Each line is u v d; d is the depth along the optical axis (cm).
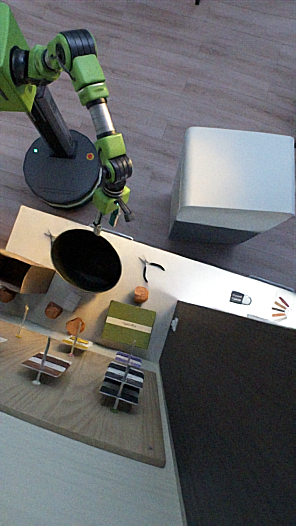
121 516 35.1
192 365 63.9
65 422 52.2
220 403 40.2
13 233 134.6
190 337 75.8
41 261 133.4
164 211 222.2
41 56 82.3
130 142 226.8
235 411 34.4
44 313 131.5
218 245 219.7
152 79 231.0
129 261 132.9
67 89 231.2
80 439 50.1
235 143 135.1
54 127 162.6
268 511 21.5
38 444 45.1
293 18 234.3
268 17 234.8
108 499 37.5
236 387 36.6
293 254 218.5
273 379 28.2
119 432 55.1
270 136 135.2
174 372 82.7
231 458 30.7
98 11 237.2
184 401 60.6
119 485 41.4
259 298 131.0
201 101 229.0
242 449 29.1
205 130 135.7
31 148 200.4
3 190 225.0
